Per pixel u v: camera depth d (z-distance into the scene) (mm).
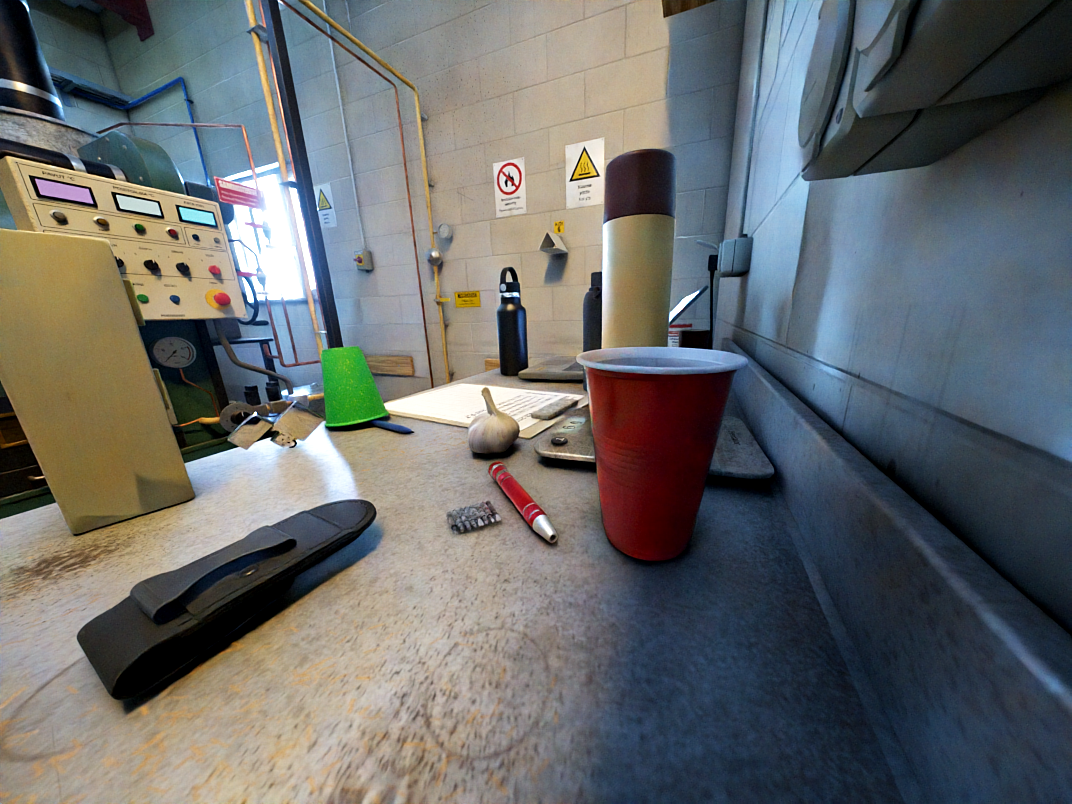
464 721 130
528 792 111
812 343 316
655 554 204
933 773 103
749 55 1119
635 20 1557
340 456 384
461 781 114
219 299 1143
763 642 158
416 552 224
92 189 910
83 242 235
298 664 154
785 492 271
